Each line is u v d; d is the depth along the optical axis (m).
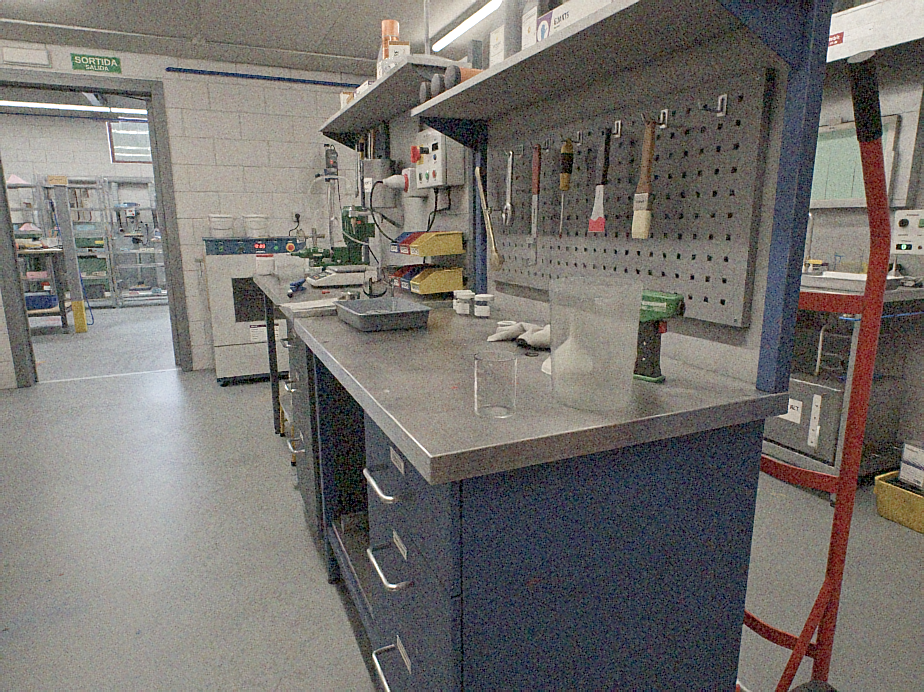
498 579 0.815
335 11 3.339
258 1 3.183
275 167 4.631
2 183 4.039
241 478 2.685
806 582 1.890
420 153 2.072
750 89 0.945
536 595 0.849
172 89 4.241
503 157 1.720
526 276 1.660
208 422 3.444
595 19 0.946
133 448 3.051
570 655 0.902
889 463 2.541
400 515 0.987
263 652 1.595
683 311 0.994
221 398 3.915
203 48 4.032
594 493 0.858
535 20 1.262
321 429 1.778
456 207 2.123
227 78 4.372
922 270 2.581
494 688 0.850
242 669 1.535
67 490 2.574
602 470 0.856
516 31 1.363
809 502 2.426
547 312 1.618
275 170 4.632
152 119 4.413
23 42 3.846
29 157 9.730
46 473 2.751
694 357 1.138
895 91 2.549
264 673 1.521
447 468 0.723
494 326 1.590
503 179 1.732
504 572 0.817
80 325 6.294
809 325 2.931
